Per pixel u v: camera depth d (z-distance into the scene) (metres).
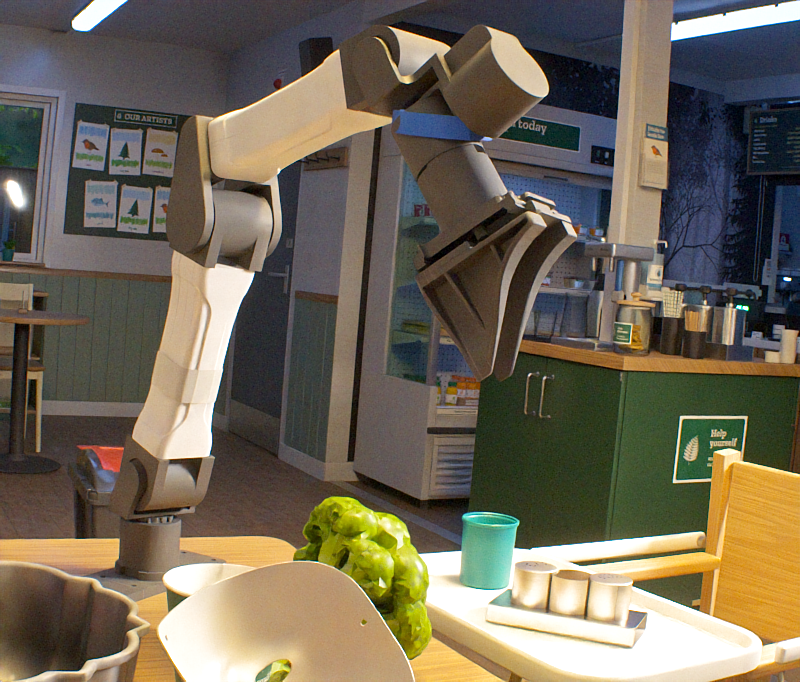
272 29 6.417
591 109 6.204
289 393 6.056
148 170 7.076
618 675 0.950
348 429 5.664
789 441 3.598
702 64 6.275
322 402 5.672
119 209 7.011
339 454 5.653
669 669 0.936
